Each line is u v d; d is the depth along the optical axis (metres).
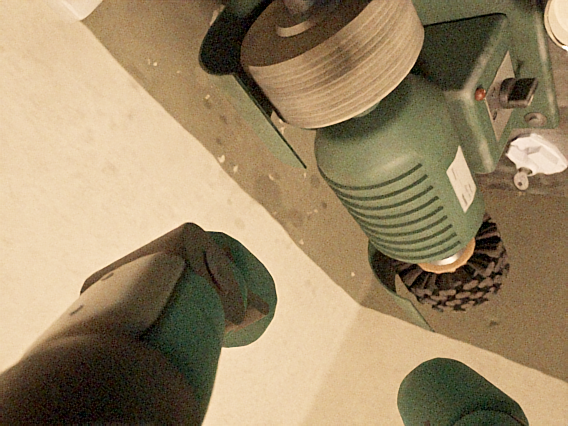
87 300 0.060
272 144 0.325
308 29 0.290
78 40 0.353
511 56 0.424
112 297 0.057
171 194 0.433
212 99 0.452
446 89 0.385
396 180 0.348
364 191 0.362
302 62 0.272
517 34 0.421
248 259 0.105
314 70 0.276
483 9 0.417
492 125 0.417
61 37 0.343
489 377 0.536
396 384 0.591
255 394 0.564
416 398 0.118
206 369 0.057
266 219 0.531
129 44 0.382
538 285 0.568
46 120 0.344
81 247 0.378
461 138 0.418
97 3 0.327
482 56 0.387
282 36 0.305
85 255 0.382
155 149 0.414
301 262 0.589
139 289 0.058
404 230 0.403
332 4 0.286
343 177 0.366
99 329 0.052
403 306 0.515
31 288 0.355
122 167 0.394
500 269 0.500
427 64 0.420
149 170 0.413
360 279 0.698
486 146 0.417
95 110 0.370
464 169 0.387
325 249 0.622
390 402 0.582
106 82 0.373
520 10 0.399
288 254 0.568
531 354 0.526
